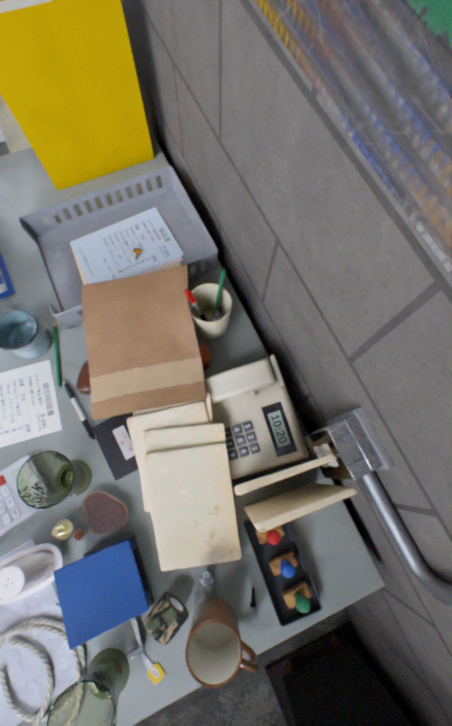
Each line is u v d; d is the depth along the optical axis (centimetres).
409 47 21.1
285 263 50.7
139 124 77.4
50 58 60.8
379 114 24.9
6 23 55.0
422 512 42.5
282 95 34.7
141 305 65.6
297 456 59.2
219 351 72.2
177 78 61.6
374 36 23.0
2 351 71.4
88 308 66.6
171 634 53.8
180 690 55.4
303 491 57.3
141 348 63.9
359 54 24.6
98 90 68.1
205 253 78.5
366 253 32.6
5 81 61.0
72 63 62.6
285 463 59.8
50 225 78.3
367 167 28.0
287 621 57.0
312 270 43.9
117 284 67.9
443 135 21.2
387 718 84.1
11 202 82.2
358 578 60.4
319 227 38.3
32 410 67.9
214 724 112.1
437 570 45.0
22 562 52.8
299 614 57.8
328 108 29.5
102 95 69.1
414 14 20.2
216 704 113.5
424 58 20.6
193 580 59.9
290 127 35.7
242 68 39.8
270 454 60.4
